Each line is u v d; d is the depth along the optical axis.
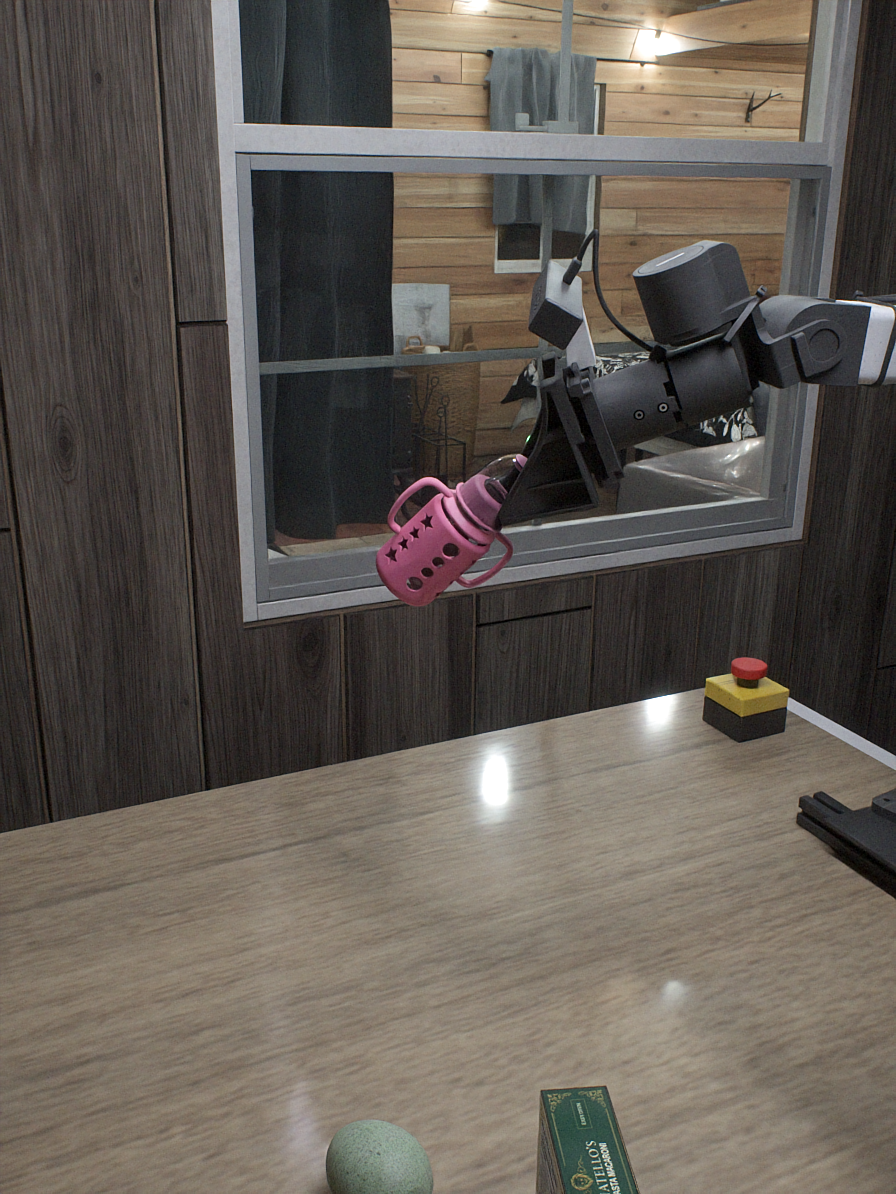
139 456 1.329
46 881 1.061
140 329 1.287
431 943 0.980
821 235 1.678
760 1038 0.875
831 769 1.281
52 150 1.196
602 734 1.357
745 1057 0.856
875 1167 0.761
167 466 1.346
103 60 1.192
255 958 0.959
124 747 1.426
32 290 1.227
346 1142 0.708
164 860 1.096
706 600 1.769
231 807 1.190
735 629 1.812
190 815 1.174
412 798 1.211
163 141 1.245
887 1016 0.900
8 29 1.147
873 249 1.707
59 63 1.175
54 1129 0.784
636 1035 0.877
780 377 0.844
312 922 1.006
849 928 1.006
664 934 0.996
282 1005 0.904
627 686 1.751
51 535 1.312
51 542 1.314
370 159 1.359
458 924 1.006
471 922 1.009
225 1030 0.877
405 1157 0.693
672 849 1.123
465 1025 0.885
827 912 1.028
